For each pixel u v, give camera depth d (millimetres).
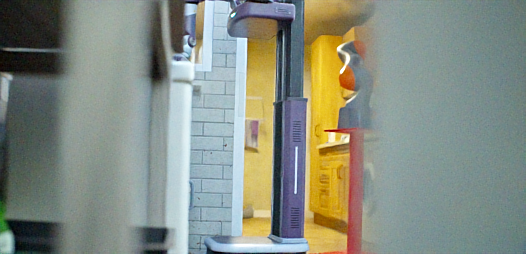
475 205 116
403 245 155
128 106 393
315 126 7050
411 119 154
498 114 109
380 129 179
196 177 3197
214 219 3192
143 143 1606
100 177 386
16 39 1402
